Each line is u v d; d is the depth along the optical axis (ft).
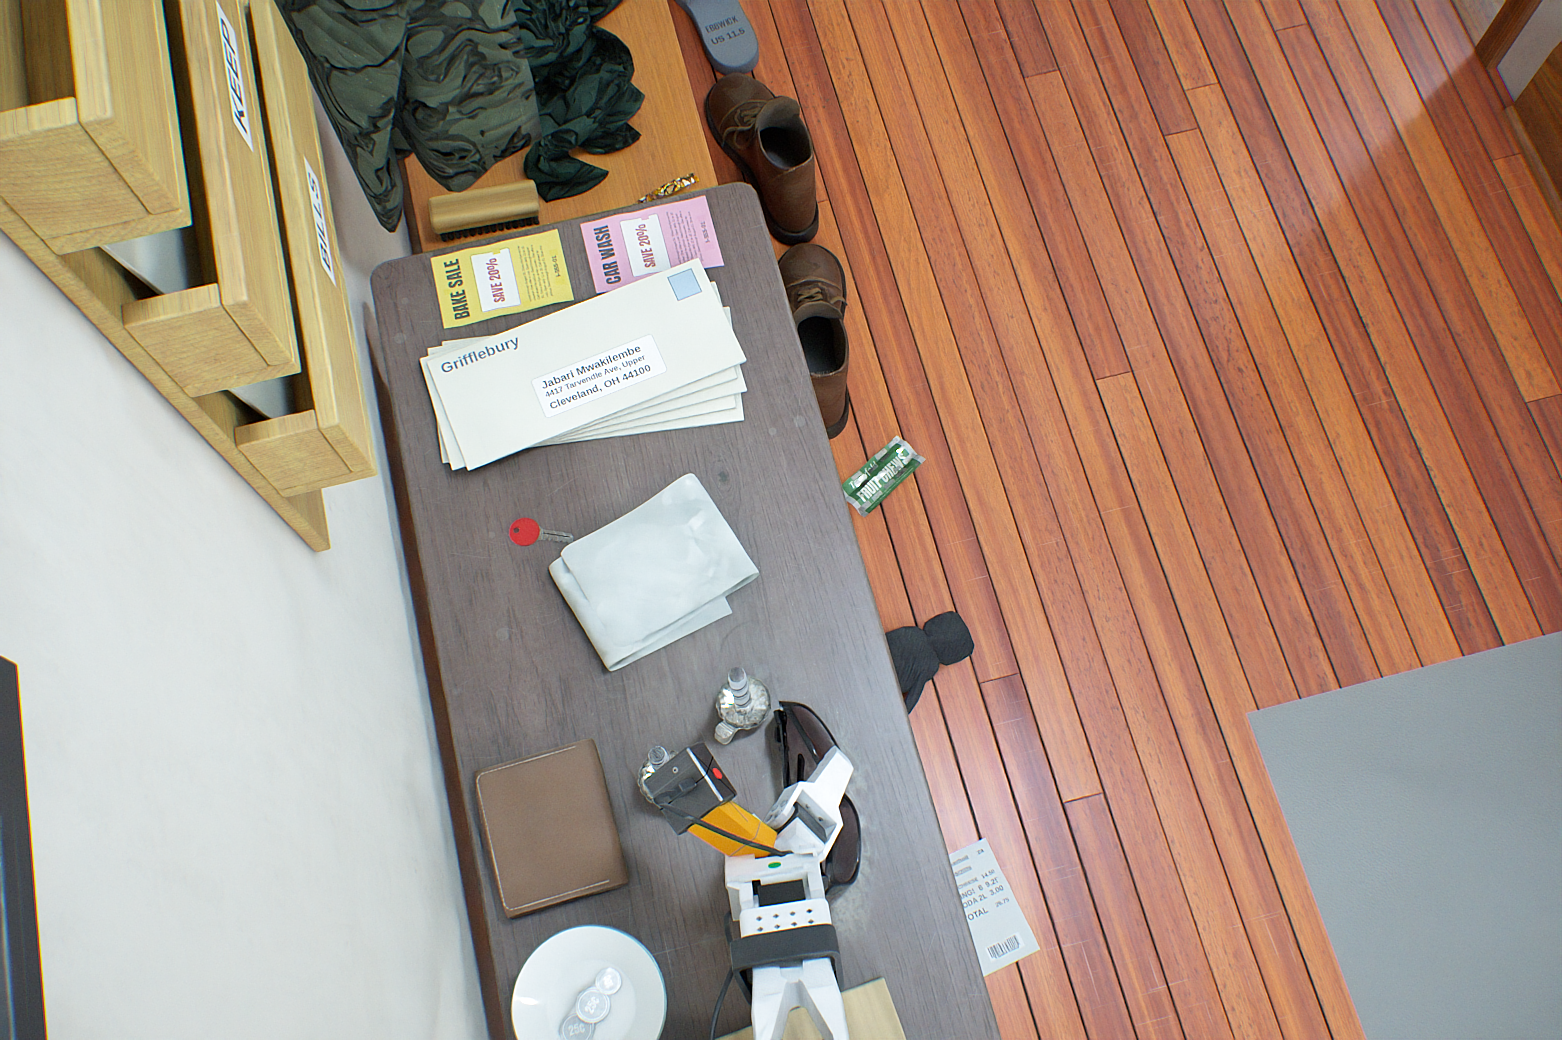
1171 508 6.663
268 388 2.696
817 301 6.222
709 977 3.486
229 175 2.225
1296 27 7.539
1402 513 6.648
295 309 2.875
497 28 3.668
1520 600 6.494
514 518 3.885
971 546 6.616
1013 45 7.527
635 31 5.759
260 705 2.459
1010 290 7.050
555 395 3.951
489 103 3.849
